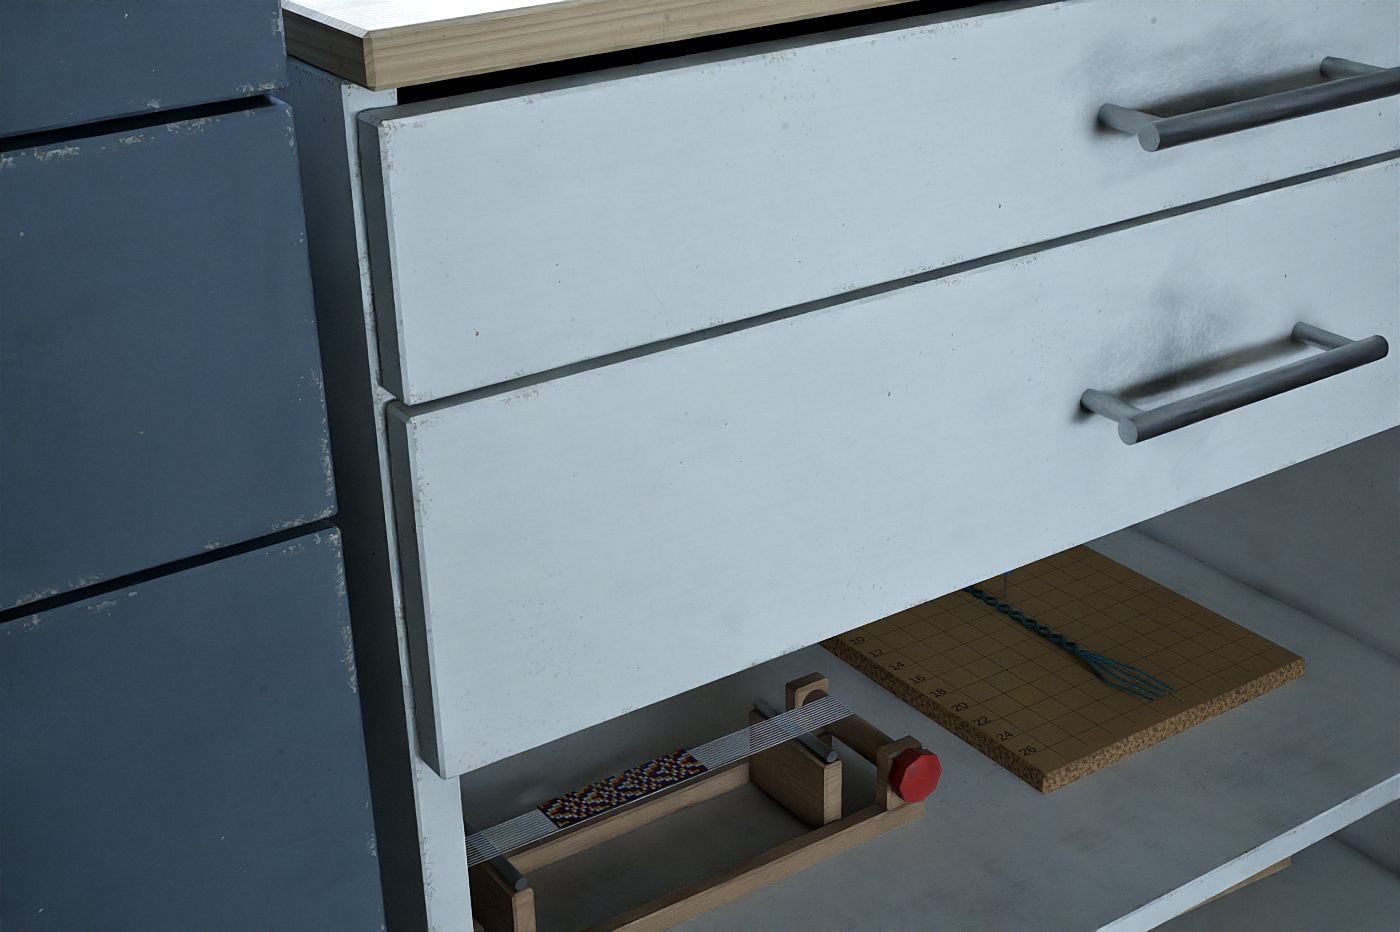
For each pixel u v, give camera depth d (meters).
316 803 0.658
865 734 1.061
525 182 0.598
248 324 0.583
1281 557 1.271
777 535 0.710
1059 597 1.264
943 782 1.097
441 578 0.631
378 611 0.664
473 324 0.605
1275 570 1.278
